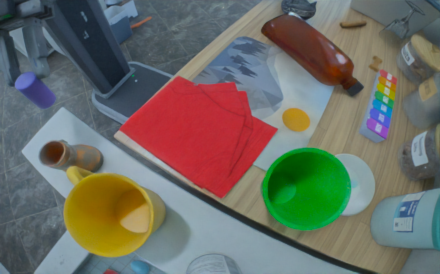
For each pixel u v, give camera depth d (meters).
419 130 0.300
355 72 0.360
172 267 0.249
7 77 0.187
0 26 0.154
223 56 0.367
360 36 0.418
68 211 0.182
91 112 1.334
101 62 0.914
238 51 0.374
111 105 1.071
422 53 0.290
